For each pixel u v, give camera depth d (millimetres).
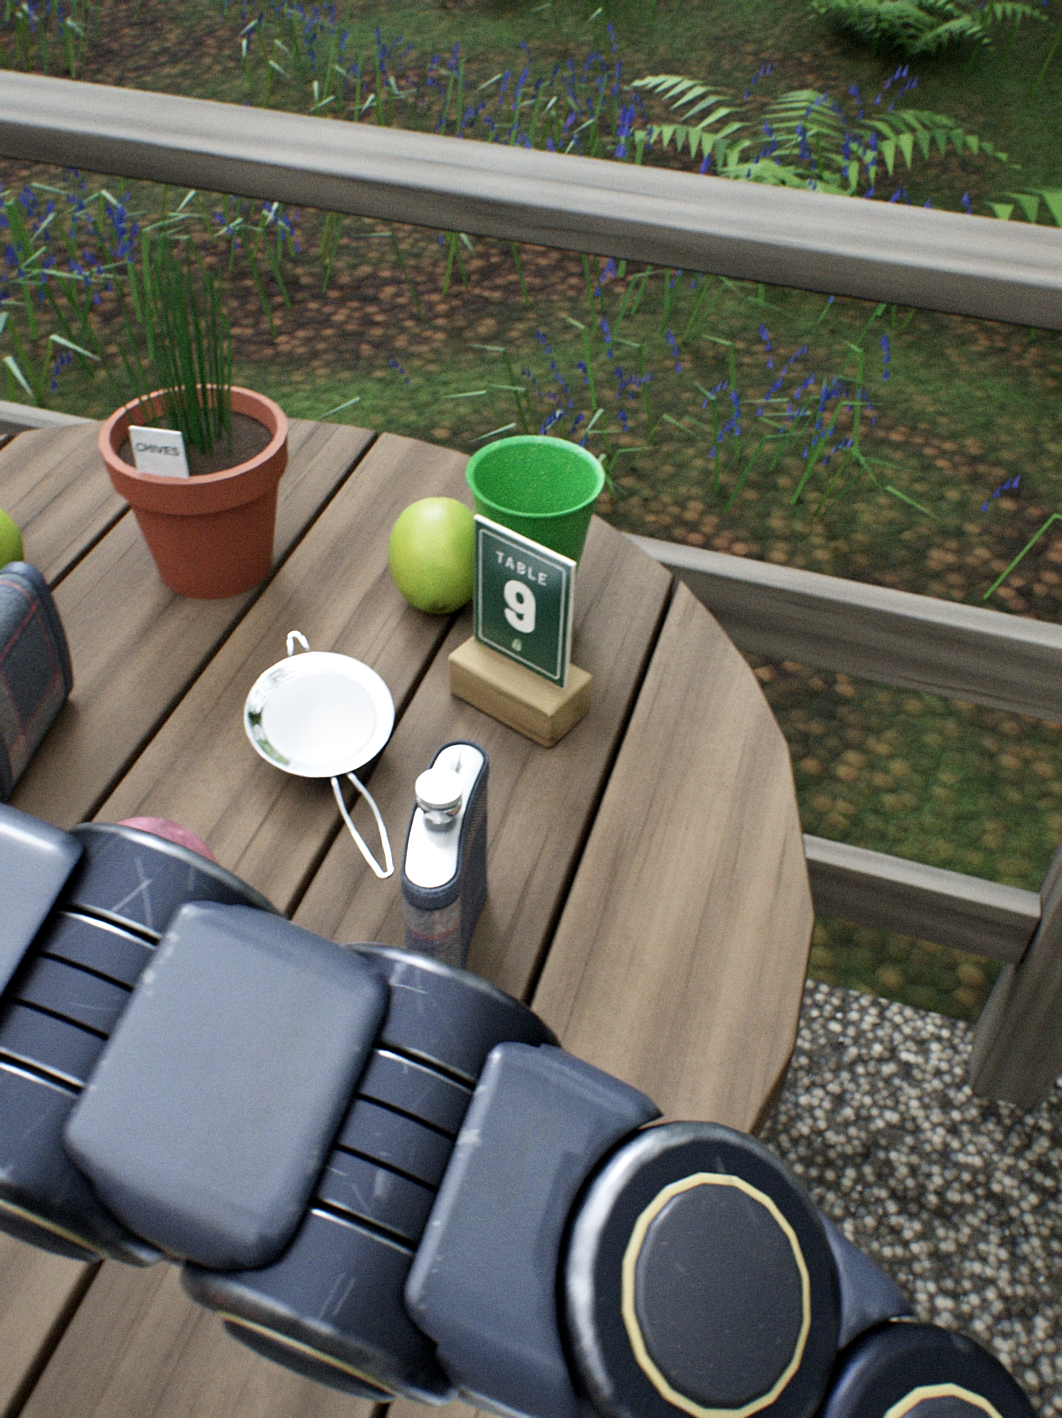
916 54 4557
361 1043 213
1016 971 1500
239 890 223
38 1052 202
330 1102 207
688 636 808
